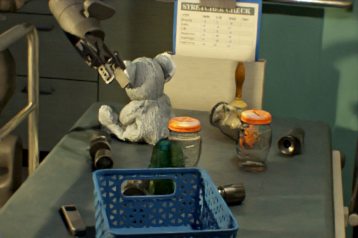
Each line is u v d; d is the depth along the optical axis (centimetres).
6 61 228.4
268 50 246.4
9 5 224.4
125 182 182.2
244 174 189.8
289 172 192.2
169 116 206.7
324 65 245.3
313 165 197.1
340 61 244.4
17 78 379.6
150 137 202.9
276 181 186.6
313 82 247.2
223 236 134.1
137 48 368.1
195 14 233.1
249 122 188.2
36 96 204.5
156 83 203.6
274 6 242.6
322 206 174.6
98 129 214.3
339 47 243.3
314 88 247.7
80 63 373.6
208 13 232.5
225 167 193.3
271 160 199.0
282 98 249.8
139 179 157.4
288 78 247.9
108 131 209.5
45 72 377.0
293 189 182.7
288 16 242.8
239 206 172.9
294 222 166.6
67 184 179.5
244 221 166.1
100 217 144.2
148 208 159.1
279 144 200.7
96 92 376.3
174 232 132.3
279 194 179.7
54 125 383.4
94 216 165.0
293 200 177.0
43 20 370.4
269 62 247.4
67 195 174.0
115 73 190.4
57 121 382.7
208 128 219.1
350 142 250.7
